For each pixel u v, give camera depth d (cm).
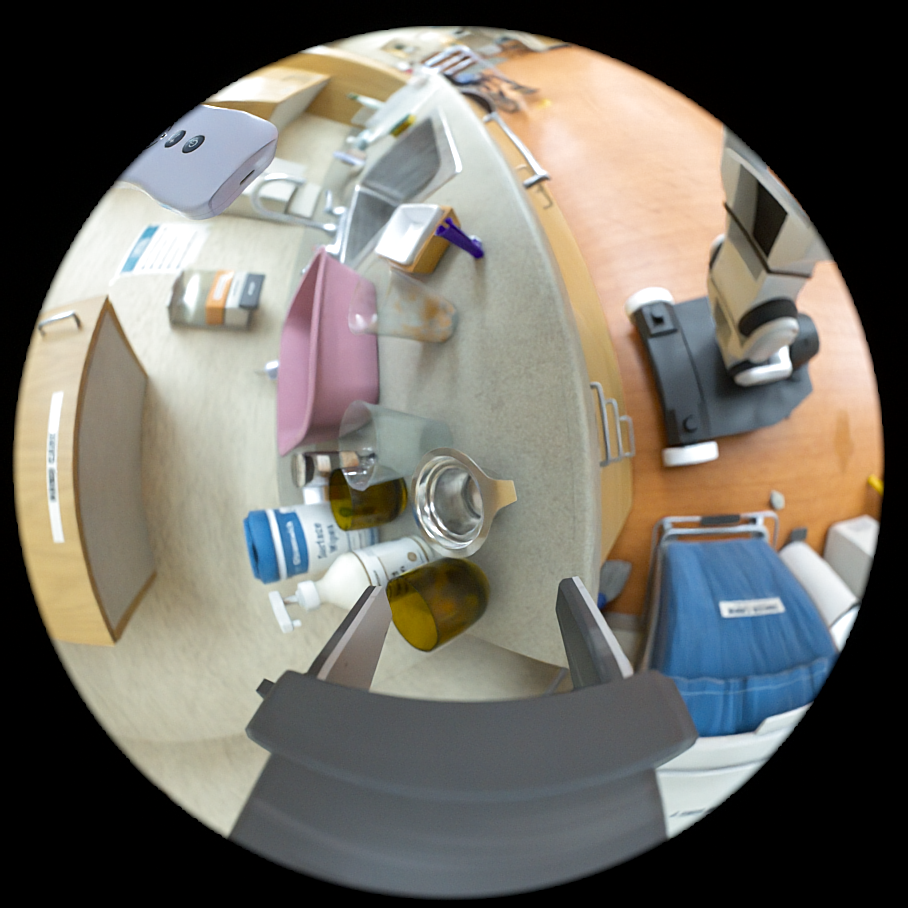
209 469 43.1
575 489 18.7
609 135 44.9
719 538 58.8
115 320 11.5
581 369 18.6
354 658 7.3
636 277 72.2
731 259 13.8
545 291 18.8
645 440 80.8
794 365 21.8
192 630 32.8
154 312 28.1
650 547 79.3
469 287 24.5
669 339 56.8
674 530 63.8
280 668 46.7
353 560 24.7
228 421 46.8
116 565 14.3
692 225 44.4
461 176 23.1
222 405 45.6
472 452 25.7
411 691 63.9
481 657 80.2
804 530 26.9
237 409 48.5
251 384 50.9
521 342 21.0
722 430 49.3
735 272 14.5
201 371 41.0
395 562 26.7
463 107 19.1
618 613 86.4
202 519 40.8
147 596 26.0
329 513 35.5
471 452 25.8
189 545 37.5
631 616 81.7
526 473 21.7
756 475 48.1
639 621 77.4
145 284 23.2
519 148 25.2
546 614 20.4
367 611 9.0
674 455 61.2
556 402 19.4
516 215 19.1
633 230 65.7
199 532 39.9
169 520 34.5
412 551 28.9
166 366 33.8
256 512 29.5
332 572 23.8
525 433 21.5
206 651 33.7
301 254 55.6
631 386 82.8
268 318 52.8
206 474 42.5
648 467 80.4
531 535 21.5
